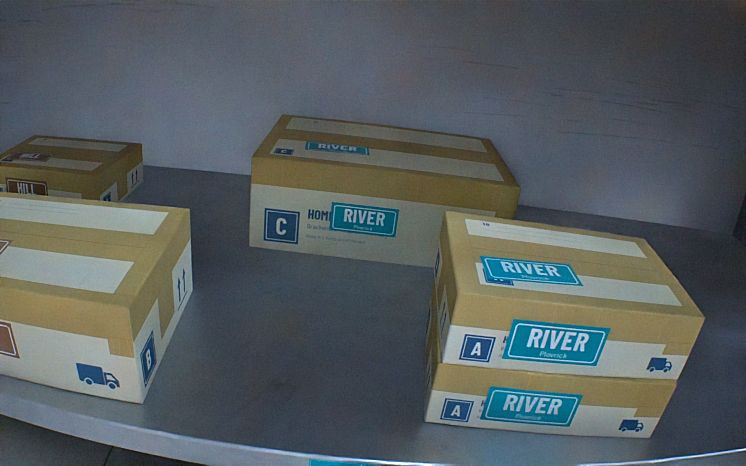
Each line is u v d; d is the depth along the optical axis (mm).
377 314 547
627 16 821
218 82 889
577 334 371
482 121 908
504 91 886
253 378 440
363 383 451
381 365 475
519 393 394
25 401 367
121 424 370
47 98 898
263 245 643
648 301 375
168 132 926
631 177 940
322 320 528
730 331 568
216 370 443
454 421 412
